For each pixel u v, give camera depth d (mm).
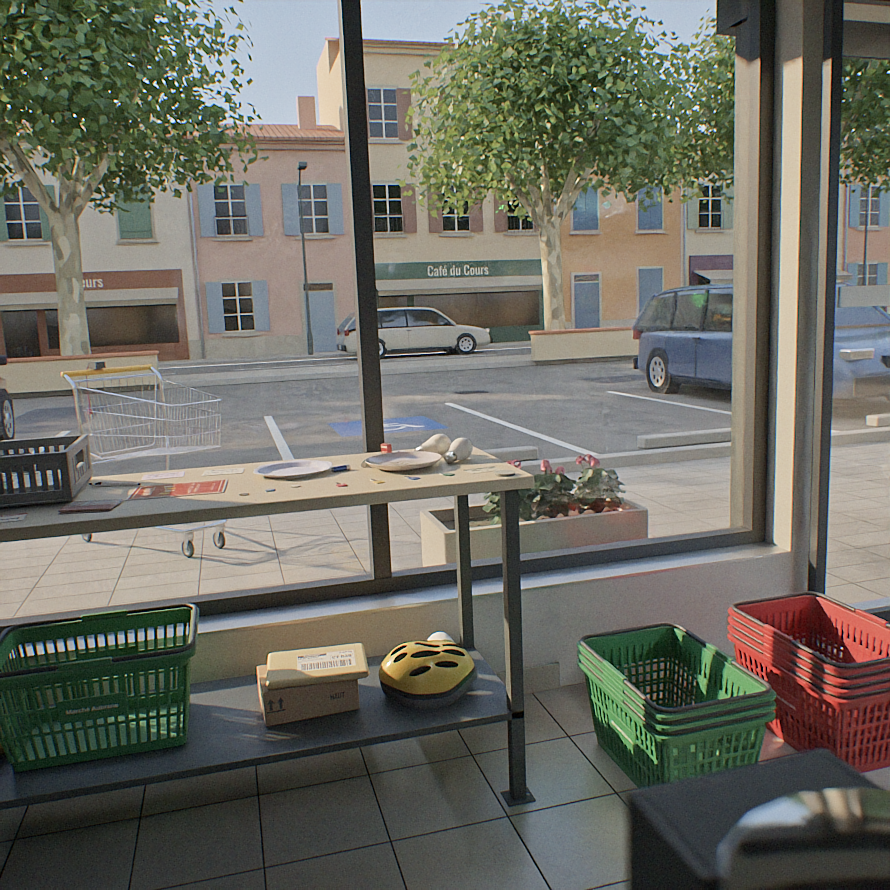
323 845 1905
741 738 1936
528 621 2595
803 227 2657
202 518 1704
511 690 1994
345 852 1877
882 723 2067
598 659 2143
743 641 2338
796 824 197
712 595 2770
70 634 2052
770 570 2820
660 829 214
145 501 1796
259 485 1918
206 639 2325
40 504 1805
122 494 1882
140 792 2153
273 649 2383
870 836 191
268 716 1982
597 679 2161
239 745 1901
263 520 5064
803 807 204
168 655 1829
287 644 2392
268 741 1914
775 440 2859
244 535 4726
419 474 1967
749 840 192
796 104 2610
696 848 205
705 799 225
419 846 1887
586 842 1875
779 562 2826
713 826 213
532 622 2599
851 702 1984
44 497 1791
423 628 2501
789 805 205
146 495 1848
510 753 2038
